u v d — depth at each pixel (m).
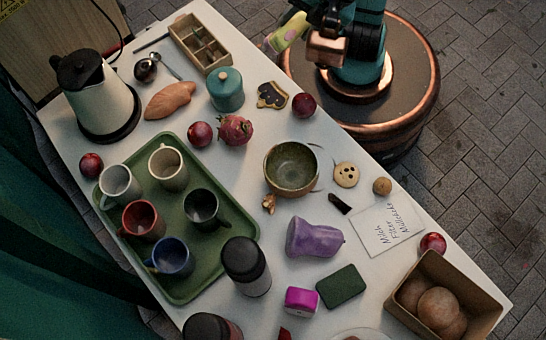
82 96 0.979
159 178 0.994
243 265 0.750
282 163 1.089
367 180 1.080
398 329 0.946
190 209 1.022
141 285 1.402
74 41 1.127
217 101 1.115
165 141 1.133
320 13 0.745
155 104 1.127
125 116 1.114
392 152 1.646
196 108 1.173
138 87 1.207
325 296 0.951
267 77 1.200
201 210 1.058
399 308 0.842
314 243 0.959
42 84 1.151
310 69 1.581
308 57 0.758
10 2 0.894
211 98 1.129
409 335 0.940
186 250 0.931
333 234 0.968
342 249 1.020
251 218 1.033
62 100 1.205
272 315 0.970
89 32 1.142
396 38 1.623
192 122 1.157
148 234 0.964
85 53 0.988
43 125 1.177
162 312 1.708
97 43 1.193
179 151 1.123
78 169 1.121
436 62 1.585
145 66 1.169
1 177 1.076
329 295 0.951
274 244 1.031
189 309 0.981
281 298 0.984
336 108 1.518
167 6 2.307
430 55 1.593
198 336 0.707
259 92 1.173
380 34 1.378
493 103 2.013
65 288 1.072
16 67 1.042
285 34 0.825
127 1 2.340
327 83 1.500
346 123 1.497
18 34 0.976
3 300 0.669
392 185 1.073
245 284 0.812
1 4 0.879
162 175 1.095
